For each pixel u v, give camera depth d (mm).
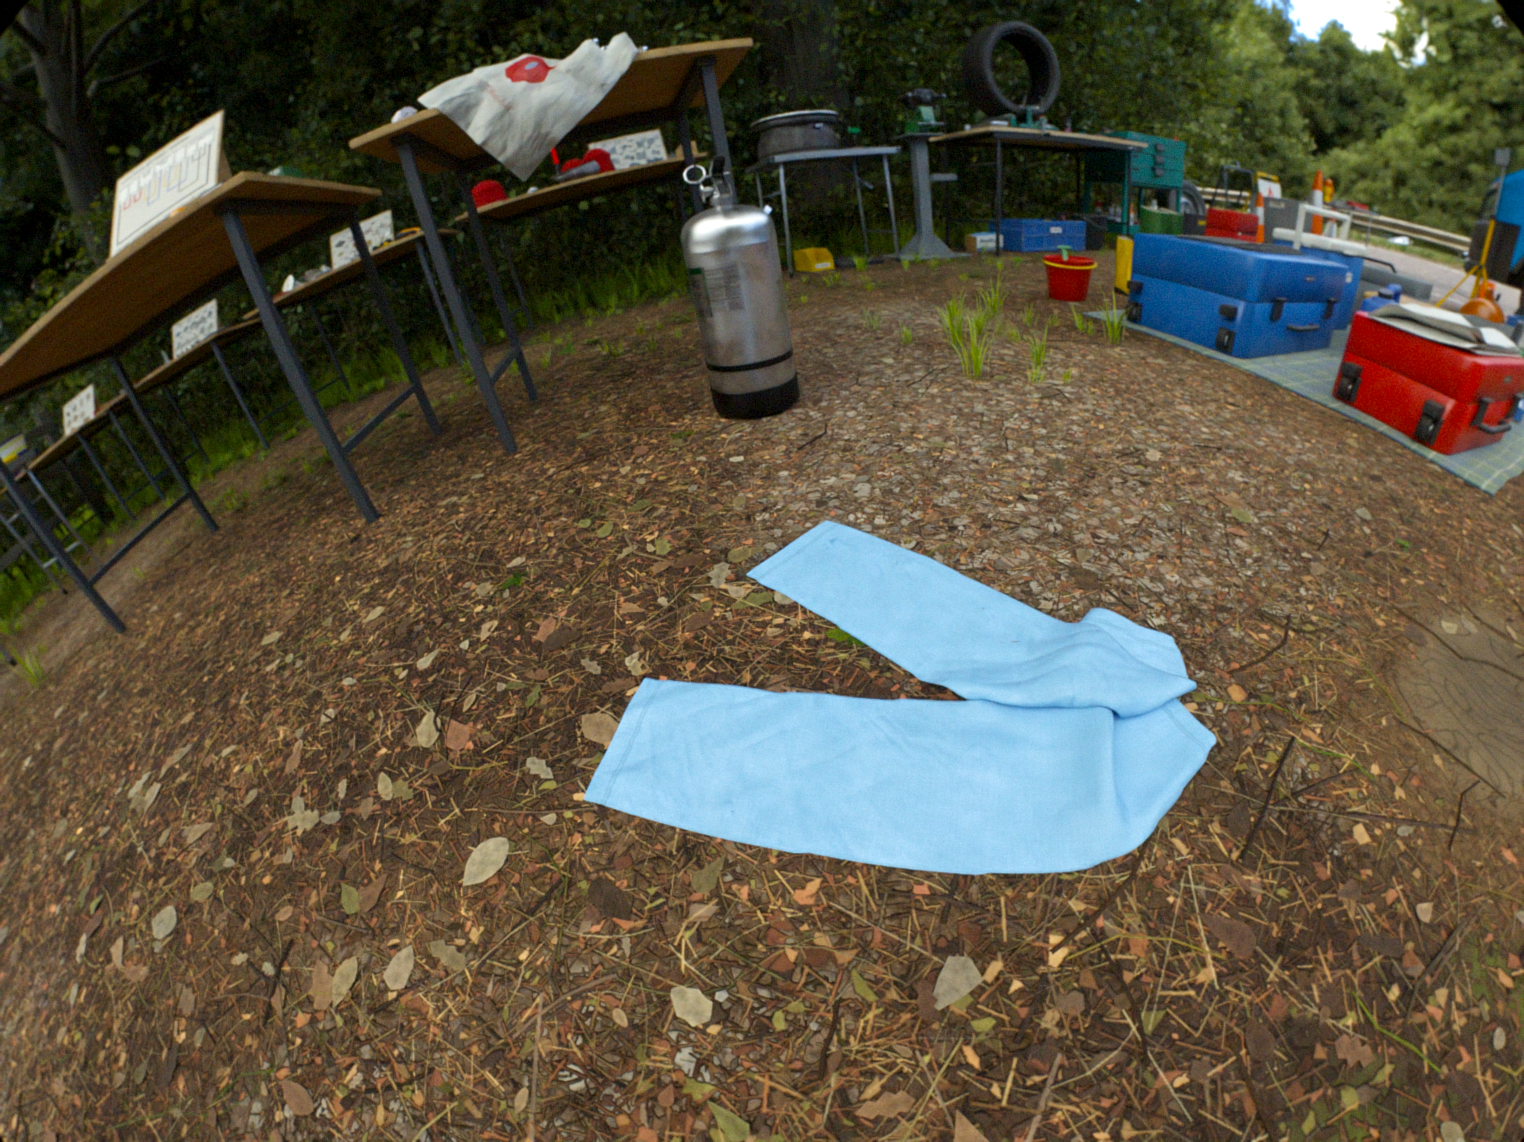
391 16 2901
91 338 714
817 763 425
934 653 497
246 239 620
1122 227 3017
